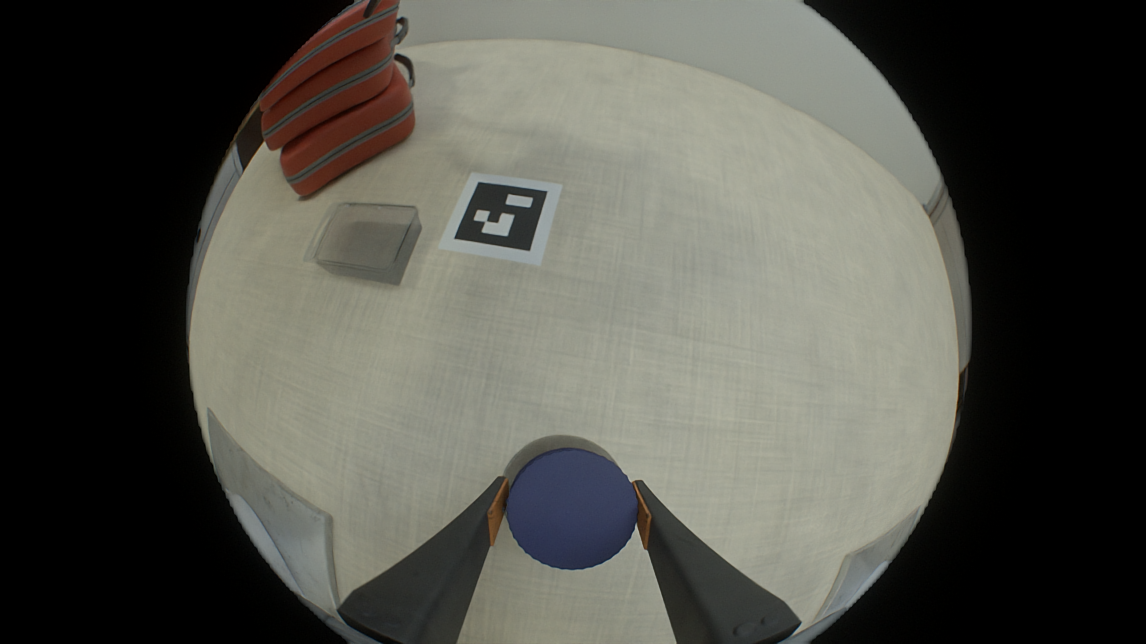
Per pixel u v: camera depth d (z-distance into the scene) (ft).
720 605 0.168
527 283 1.008
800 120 1.562
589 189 1.149
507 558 0.744
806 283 1.109
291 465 0.736
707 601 0.178
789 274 1.113
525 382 0.911
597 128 1.273
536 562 0.748
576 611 0.700
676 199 1.171
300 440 0.772
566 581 0.734
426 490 0.786
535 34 1.547
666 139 1.289
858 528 0.788
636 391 0.927
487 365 0.917
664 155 1.250
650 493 0.416
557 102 1.323
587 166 1.188
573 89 1.371
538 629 0.667
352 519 0.719
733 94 1.530
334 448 0.785
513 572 0.731
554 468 0.408
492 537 0.348
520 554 0.752
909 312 1.154
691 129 1.337
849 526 0.795
